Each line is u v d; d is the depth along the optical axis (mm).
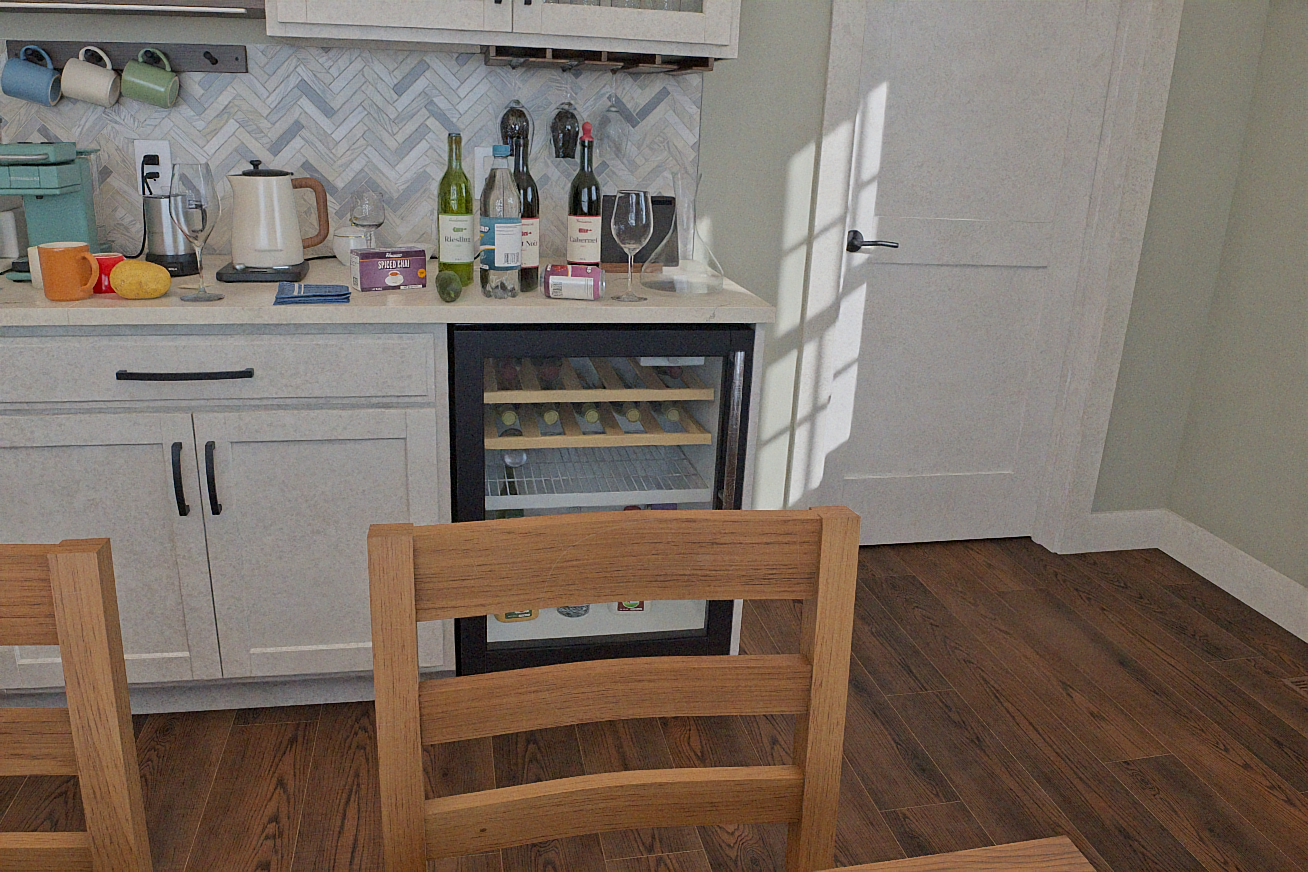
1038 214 2788
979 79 2625
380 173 2277
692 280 2175
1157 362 2897
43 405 1703
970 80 2621
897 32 2539
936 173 2686
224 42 2126
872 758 2005
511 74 2266
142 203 2189
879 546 3036
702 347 1918
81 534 1793
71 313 1641
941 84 2608
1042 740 2082
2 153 1765
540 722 810
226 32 2120
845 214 2531
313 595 1926
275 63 2155
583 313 1827
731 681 832
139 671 1893
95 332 1697
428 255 2229
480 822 808
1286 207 2582
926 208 2713
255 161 1961
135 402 1735
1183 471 3004
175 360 1721
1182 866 1715
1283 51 2563
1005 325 2881
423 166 2292
